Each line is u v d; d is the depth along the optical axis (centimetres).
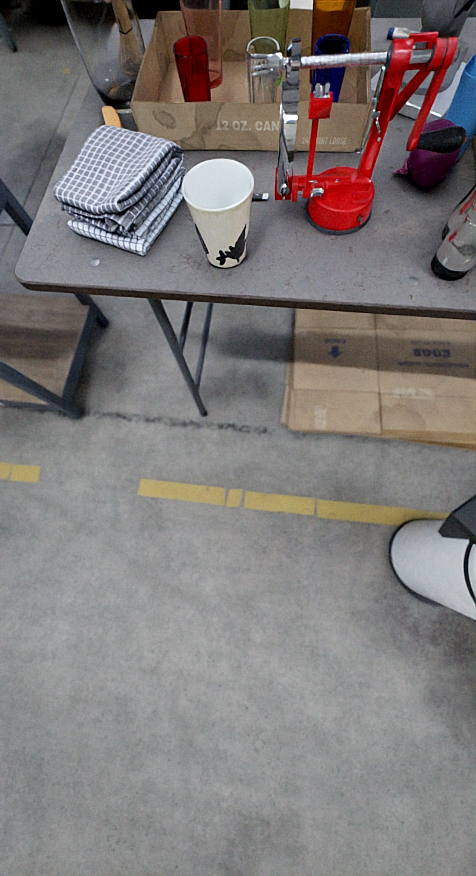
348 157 50.4
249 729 89.9
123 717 92.1
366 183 42.8
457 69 52.3
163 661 95.8
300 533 104.5
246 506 107.9
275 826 83.5
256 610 98.6
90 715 92.7
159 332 130.0
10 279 141.9
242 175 37.6
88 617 100.3
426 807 83.2
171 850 83.1
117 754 89.7
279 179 42.4
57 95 179.3
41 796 87.7
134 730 91.1
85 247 47.6
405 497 106.3
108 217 41.5
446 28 44.2
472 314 41.7
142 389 122.8
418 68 32.9
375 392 114.6
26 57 191.7
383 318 122.9
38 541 107.9
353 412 112.3
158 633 98.0
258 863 81.6
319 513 106.0
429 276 43.1
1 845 85.1
